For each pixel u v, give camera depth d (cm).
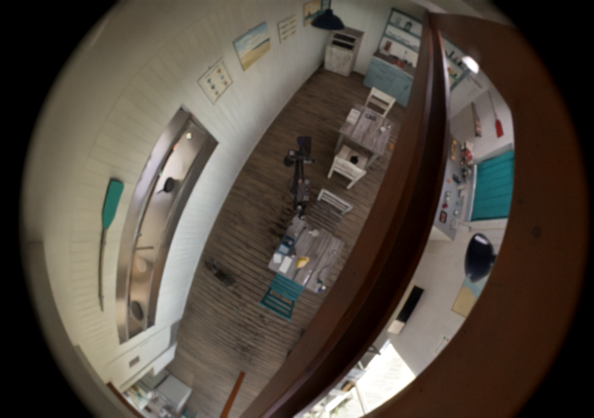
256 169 272.5
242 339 252.7
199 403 231.1
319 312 50.5
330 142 275.6
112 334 72.9
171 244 169.4
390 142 276.4
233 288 259.6
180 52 58.6
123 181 78.1
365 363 204.1
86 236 50.1
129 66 31.3
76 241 39.6
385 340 202.9
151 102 68.6
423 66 45.7
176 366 241.7
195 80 93.0
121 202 82.5
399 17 101.4
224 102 146.3
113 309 81.5
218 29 66.6
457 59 113.5
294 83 256.6
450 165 179.8
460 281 133.6
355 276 40.0
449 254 172.5
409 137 43.1
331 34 190.1
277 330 254.6
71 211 32.8
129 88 43.2
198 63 81.6
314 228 190.3
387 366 246.5
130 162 78.3
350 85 285.9
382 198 47.8
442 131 38.0
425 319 157.0
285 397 31.5
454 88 165.4
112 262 82.4
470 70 106.1
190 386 236.7
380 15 119.1
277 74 194.5
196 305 256.5
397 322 183.8
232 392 179.8
